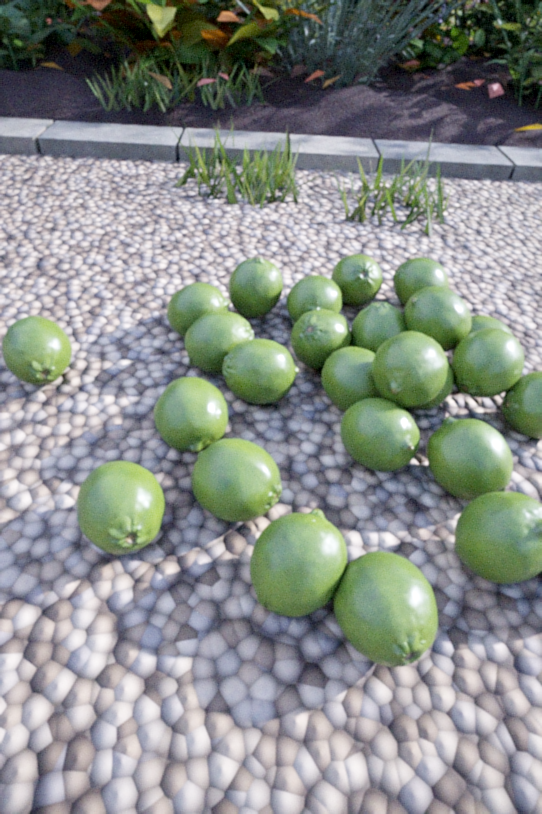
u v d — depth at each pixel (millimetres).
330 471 424
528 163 968
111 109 1020
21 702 289
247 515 353
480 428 382
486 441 375
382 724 290
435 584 355
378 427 387
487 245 759
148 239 716
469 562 338
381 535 382
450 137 1109
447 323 462
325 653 317
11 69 1228
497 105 1266
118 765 270
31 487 397
